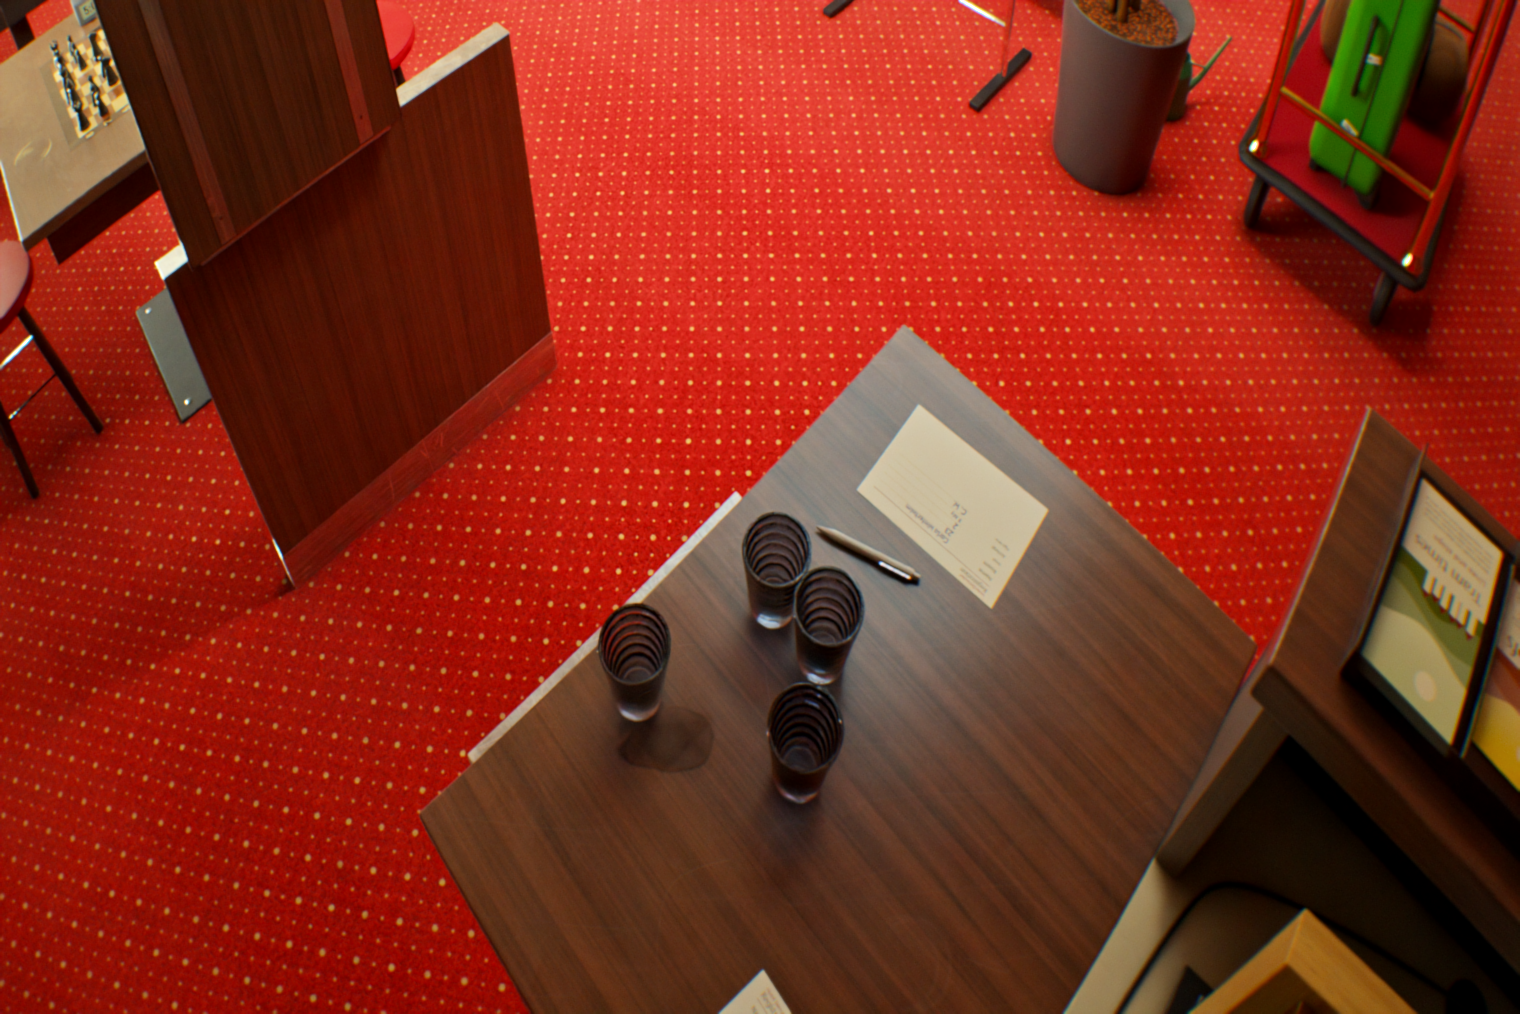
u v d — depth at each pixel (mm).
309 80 1616
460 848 971
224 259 1683
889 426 1188
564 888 929
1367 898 703
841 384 2218
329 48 1616
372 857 1749
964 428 1163
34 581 2272
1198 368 2028
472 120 1914
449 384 2188
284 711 1964
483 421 2314
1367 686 553
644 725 1020
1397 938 667
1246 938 729
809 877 888
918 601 1040
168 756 1935
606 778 992
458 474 2262
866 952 832
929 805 902
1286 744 808
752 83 2958
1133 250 2286
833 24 3085
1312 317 2031
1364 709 544
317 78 1625
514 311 2224
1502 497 1587
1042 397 2081
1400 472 642
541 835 966
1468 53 2014
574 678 1068
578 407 2319
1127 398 2027
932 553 1071
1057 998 758
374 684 1972
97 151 1998
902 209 2523
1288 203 2271
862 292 2374
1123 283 2228
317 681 1996
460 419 2259
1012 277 2311
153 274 2917
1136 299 2190
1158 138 2324
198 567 2222
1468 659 526
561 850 953
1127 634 953
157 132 1478
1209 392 1982
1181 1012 704
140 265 2957
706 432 2209
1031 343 2178
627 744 1010
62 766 1949
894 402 1208
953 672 980
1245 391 1958
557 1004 861
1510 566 558
